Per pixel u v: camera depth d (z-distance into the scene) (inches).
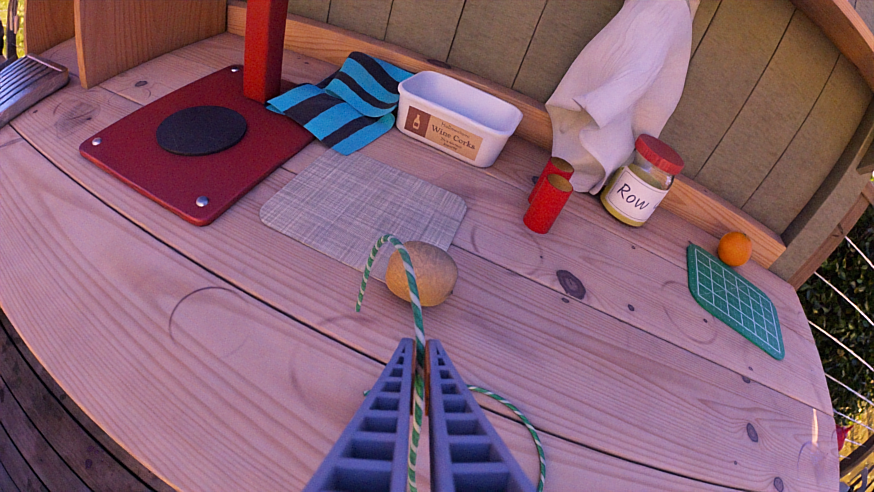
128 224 10.15
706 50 15.97
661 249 17.41
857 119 13.36
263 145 14.15
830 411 12.43
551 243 15.17
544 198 14.44
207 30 20.79
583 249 15.51
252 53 14.71
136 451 6.22
